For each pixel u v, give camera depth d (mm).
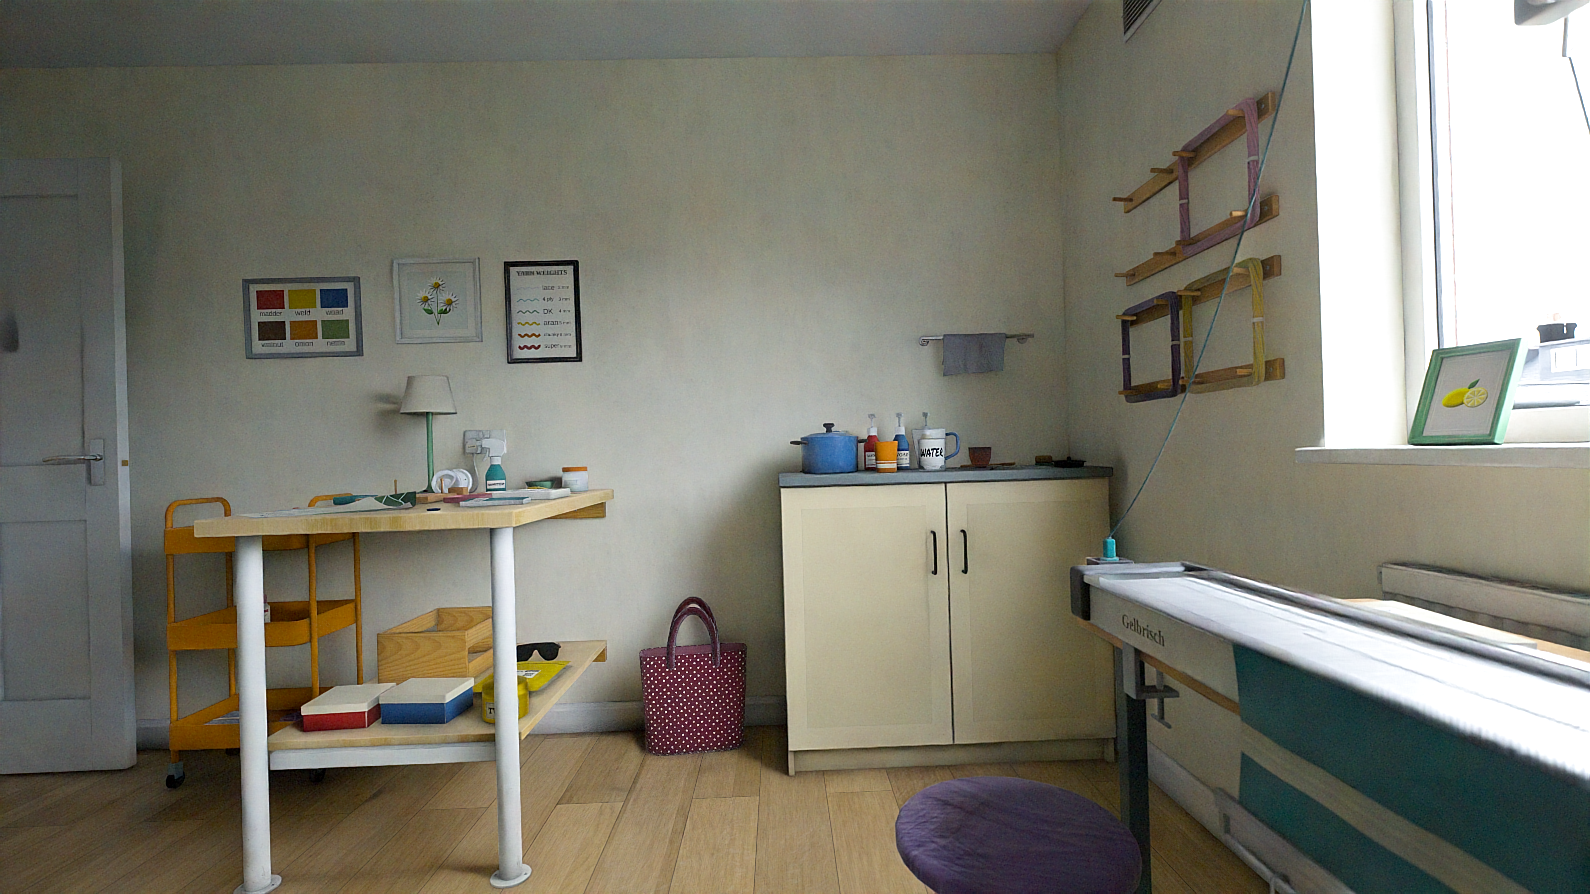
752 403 2526
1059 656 2106
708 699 2287
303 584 2482
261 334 2473
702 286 2523
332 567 2485
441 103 2503
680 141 2524
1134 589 857
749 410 2525
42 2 2125
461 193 2503
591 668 2506
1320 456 1330
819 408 2532
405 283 2483
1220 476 1681
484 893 1577
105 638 2274
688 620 2516
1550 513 963
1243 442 1594
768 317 2529
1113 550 1037
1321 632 644
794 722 2085
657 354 2518
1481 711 453
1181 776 1860
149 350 2472
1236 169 1591
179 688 2469
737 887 1571
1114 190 2159
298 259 2487
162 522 2471
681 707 2275
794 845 1732
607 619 2509
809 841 1748
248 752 1599
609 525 2511
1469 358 1142
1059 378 2555
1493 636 815
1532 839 384
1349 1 1360
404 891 1593
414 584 2492
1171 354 1793
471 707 1853
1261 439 1535
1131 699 1014
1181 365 1829
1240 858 1623
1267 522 1523
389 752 1651
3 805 2065
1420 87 1317
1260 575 1551
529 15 2255
